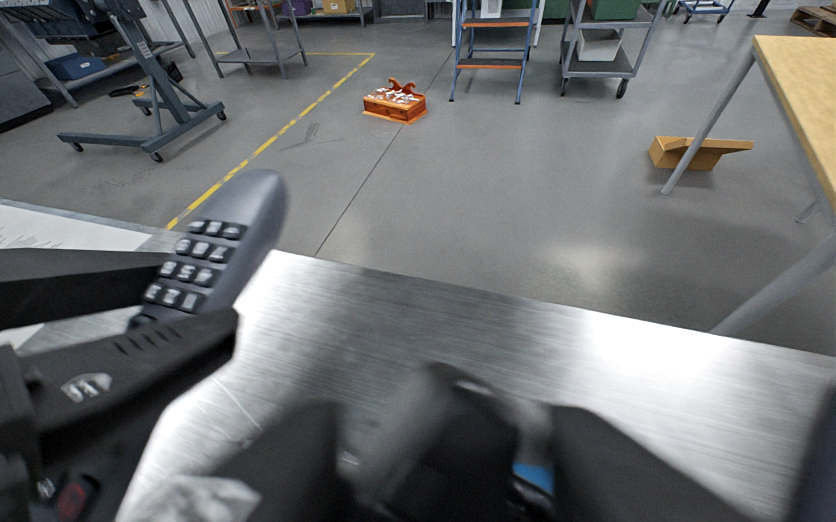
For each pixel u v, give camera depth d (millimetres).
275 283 289
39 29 2078
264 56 3537
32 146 2742
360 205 1820
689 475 61
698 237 1463
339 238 1640
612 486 58
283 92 3206
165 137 2335
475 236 1576
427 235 1607
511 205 1720
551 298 1296
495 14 3722
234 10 5677
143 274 171
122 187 2155
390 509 64
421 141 2289
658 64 2975
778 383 200
